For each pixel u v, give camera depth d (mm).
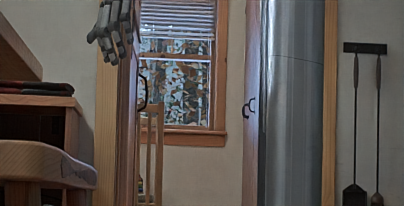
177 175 8390
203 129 8509
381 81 4085
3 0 4004
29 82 3574
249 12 8144
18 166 1549
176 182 8385
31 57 2912
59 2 4019
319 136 1788
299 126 1777
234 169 8428
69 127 3550
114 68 3993
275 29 1798
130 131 4492
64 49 4005
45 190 3927
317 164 1781
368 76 4083
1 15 2298
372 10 4106
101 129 3971
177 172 8392
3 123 3936
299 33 1790
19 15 4003
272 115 1788
